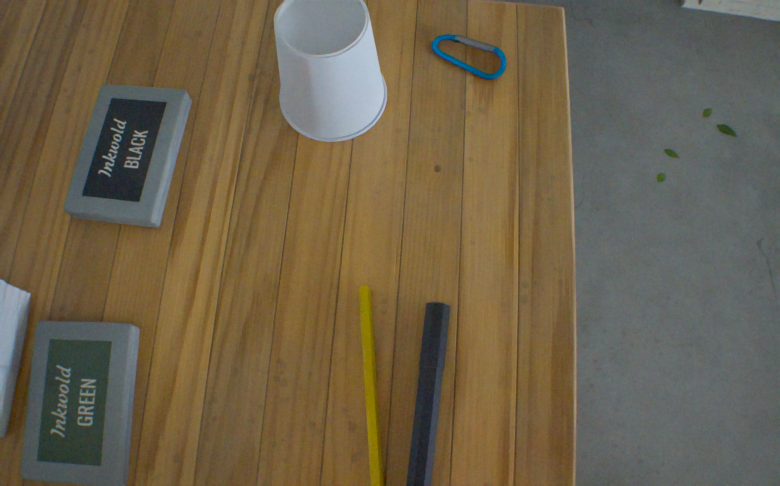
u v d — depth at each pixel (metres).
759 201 1.289
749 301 1.220
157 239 0.441
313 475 0.391
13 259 0.437
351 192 0.452
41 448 0.379
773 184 1.302
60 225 0.445
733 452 1.126
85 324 0.405
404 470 0.392
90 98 0.479
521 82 0.481
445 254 0.437
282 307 0.426
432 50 0.490
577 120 1.349
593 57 1.401
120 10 0.506
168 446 0.396
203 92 0.479
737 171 1.312
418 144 0.464
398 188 0.453
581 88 1.375
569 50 1.407
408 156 0.461
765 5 1.306
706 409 1.153
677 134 1.340
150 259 0.437
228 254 0.438
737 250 1.255
